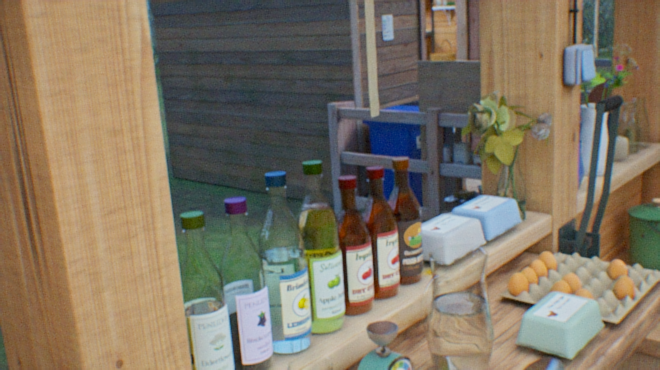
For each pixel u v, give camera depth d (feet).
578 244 5.682
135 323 2.740
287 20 20.880
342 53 19.831
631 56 7.936
